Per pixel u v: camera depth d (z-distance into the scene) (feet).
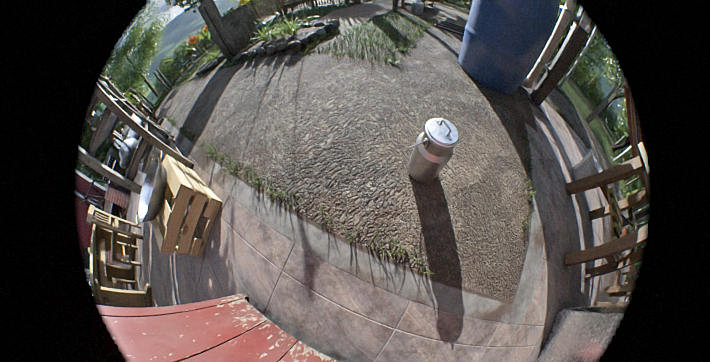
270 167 2.140
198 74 5.120
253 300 1.566
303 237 1.804
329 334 1.425
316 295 1.588
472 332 1.265
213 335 0.648
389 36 3.416
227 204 2.016
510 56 1.483
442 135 1.218
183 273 1.659
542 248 1.442
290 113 2.462
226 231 1.880
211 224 1.898
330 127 2.272
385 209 1.847
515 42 1.166
